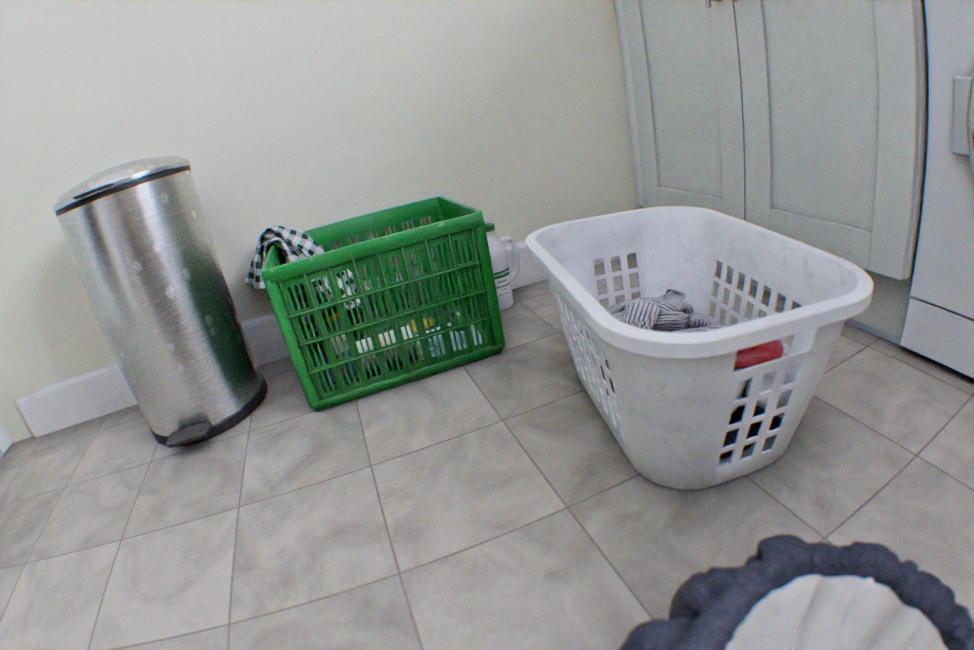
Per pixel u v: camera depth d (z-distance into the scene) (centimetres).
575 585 48.3
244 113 95.1
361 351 94.1
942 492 44.5
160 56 83.2
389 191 113.8
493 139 118.2
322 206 109.2
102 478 77.5
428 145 113.1
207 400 84.9
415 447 76.1
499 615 46.4
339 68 99.1
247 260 106.9
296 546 59.0
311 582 53.1
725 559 46.9
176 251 76.6
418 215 114.5
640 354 47.2
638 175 134.4
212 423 86.4
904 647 23.1
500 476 66.9
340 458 76.1
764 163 88.3
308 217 108.9
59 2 68.5
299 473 73.7
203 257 83.0
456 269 90.0
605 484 61.8
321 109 101.1
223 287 89.6
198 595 51.6
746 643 32.1
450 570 53.0
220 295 87.7
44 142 78.5
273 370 111.1
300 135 101.6
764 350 56.6
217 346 85.8
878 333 78.9
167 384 79.9
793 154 81.4
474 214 87.5
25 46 68.6
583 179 131.1
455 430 78.7
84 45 75.0
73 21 71.8
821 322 42.2
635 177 136.1
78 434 95.2
